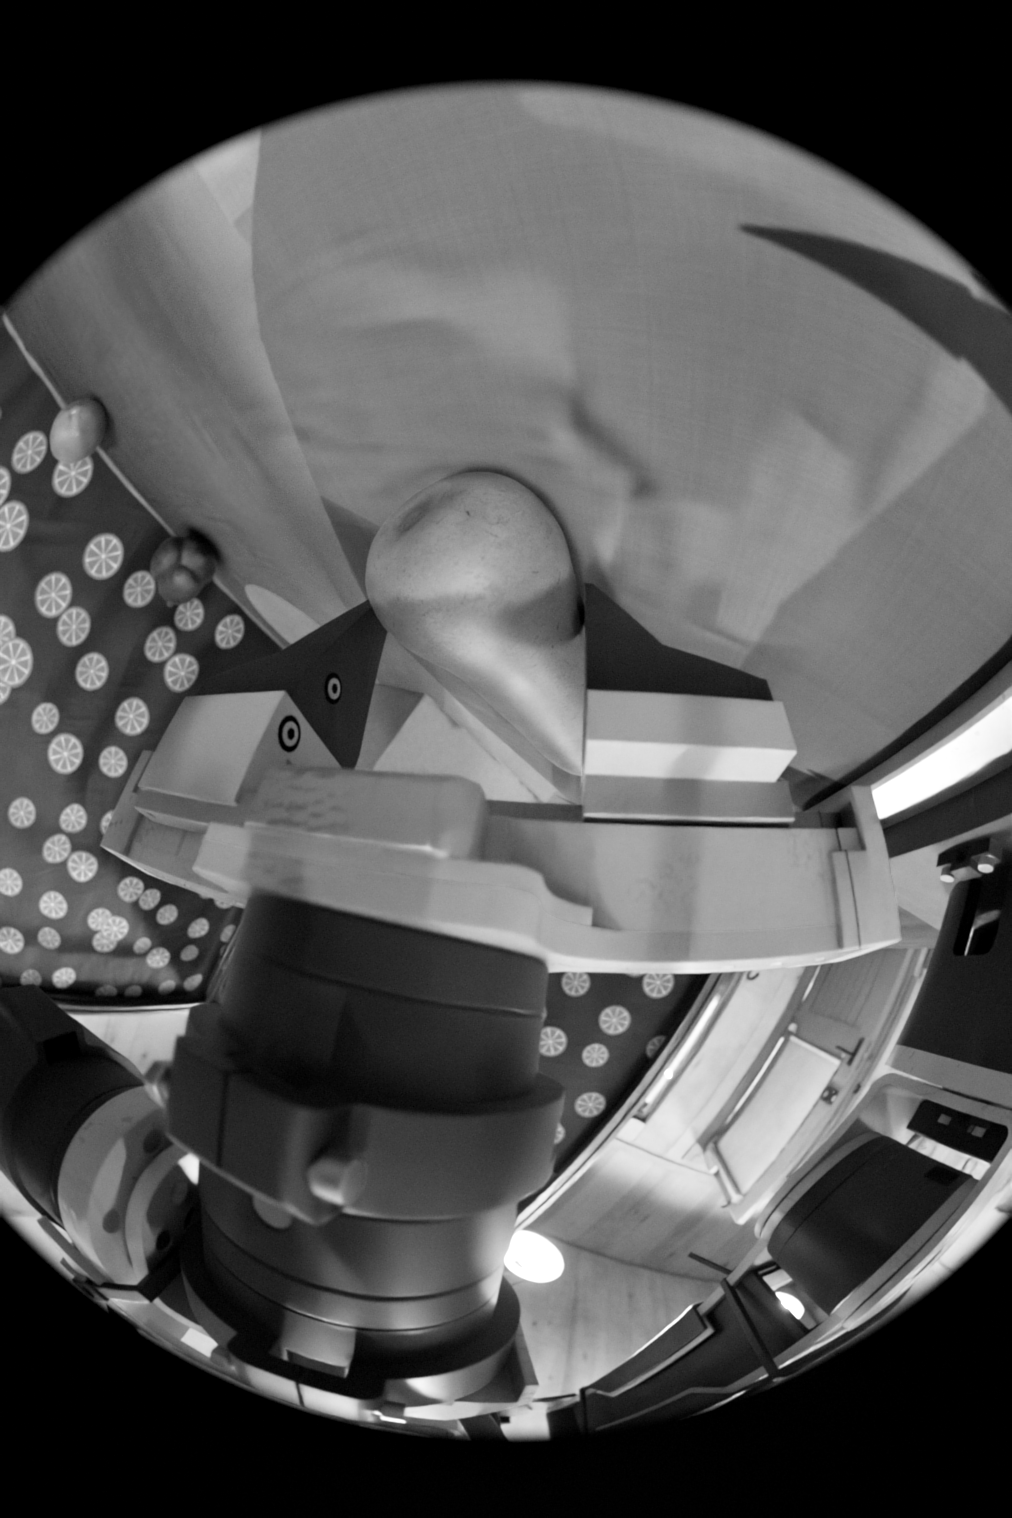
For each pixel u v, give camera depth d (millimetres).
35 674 276
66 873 387
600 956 58
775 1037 2035
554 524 99
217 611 497
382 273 50
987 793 62
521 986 54
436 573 88
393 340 72
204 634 494
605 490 95
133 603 375
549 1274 865
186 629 472
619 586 127
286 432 127
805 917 56
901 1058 65
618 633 90
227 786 71
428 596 91
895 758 98
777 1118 1441
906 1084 58
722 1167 1456
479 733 403
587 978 670
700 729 66
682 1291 1039
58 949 372
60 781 351
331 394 99
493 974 51
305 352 82
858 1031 1346
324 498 166
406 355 77
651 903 62
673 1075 2166
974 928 90
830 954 53
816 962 62
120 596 352
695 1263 1297
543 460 96
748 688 72
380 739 386
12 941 280
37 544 212
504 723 330
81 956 425
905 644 71
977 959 55
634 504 94
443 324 64
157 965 605
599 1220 1714
